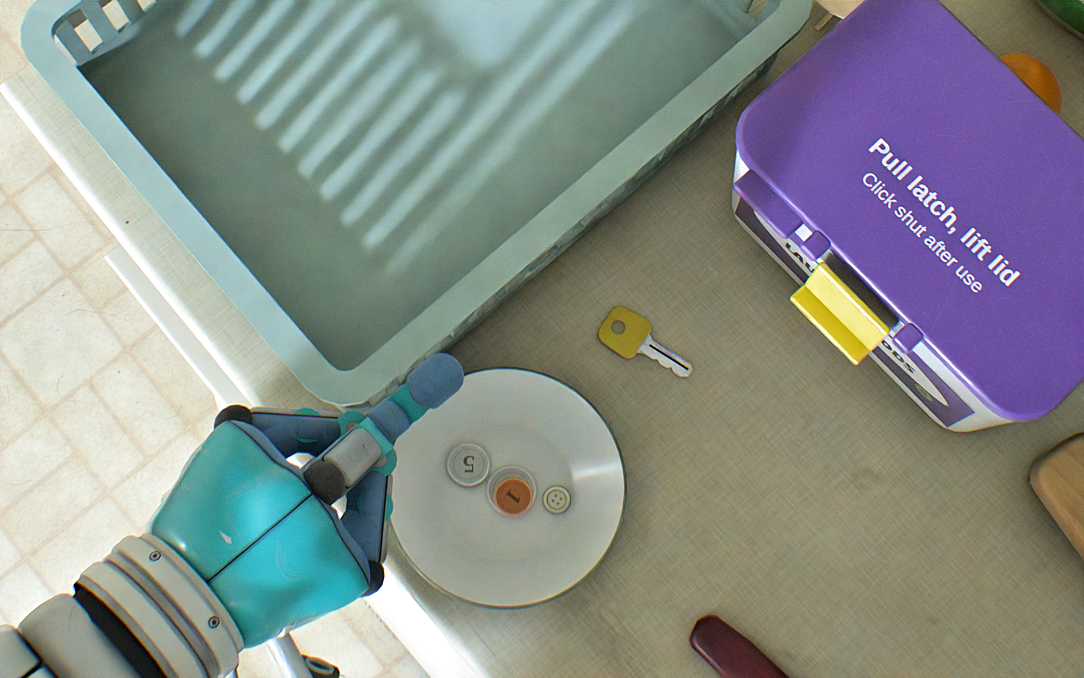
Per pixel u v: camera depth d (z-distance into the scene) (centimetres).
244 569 62.6
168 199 87.0
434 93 99.3
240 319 95.2
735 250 96.8
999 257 83.9
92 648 61.2
